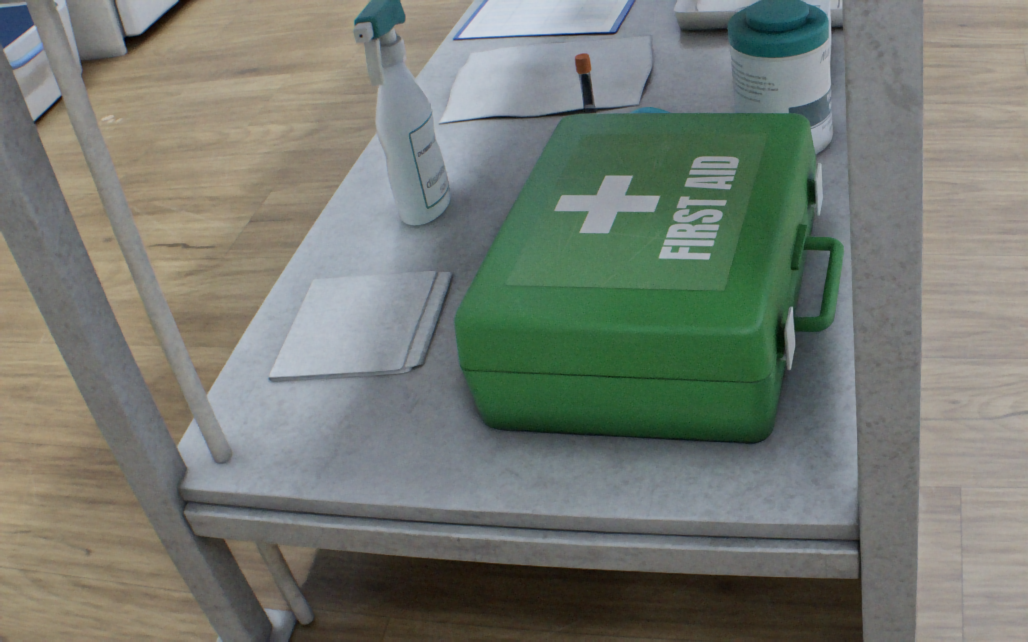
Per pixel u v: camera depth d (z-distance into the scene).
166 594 1.052
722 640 1.024
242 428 0.923
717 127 1.052
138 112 1.913
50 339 1.387
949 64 1.857
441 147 1.273
